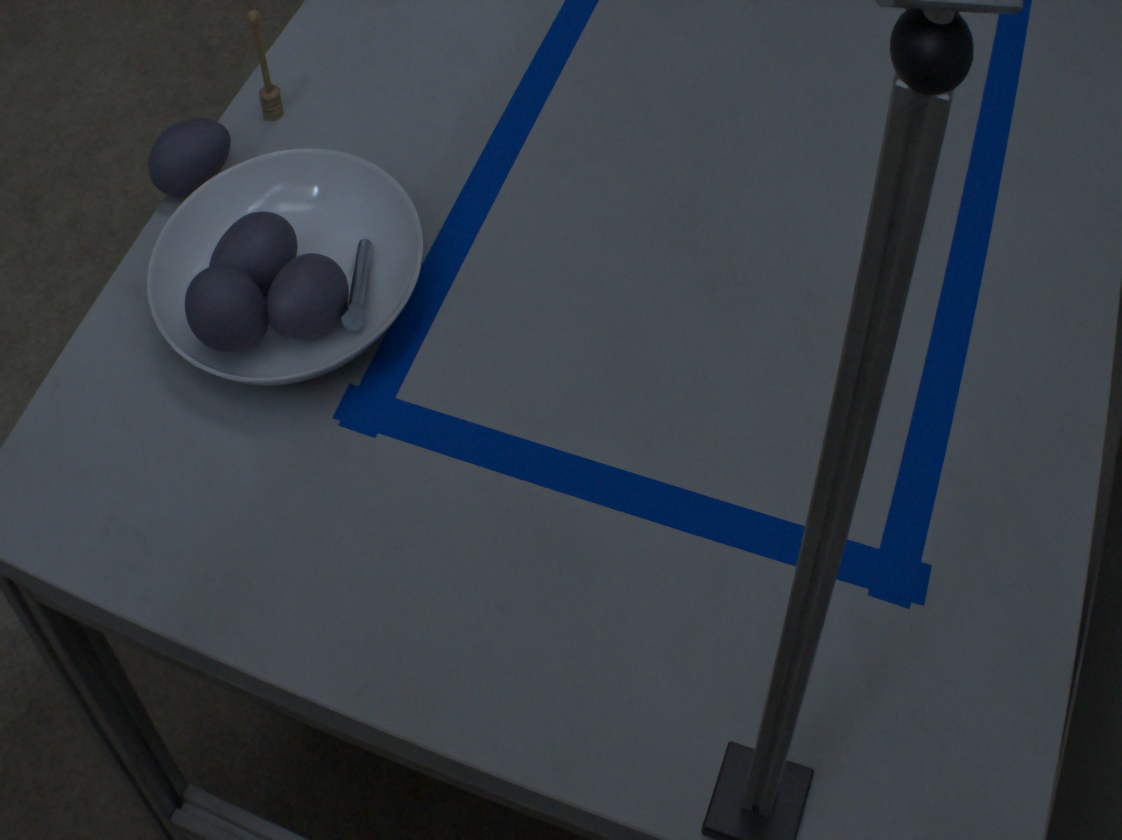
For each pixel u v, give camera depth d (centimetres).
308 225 113.1
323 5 131.7
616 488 99.0
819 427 101.9
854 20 129.8
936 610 92.9
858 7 131.0
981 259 111.6
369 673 90.7
